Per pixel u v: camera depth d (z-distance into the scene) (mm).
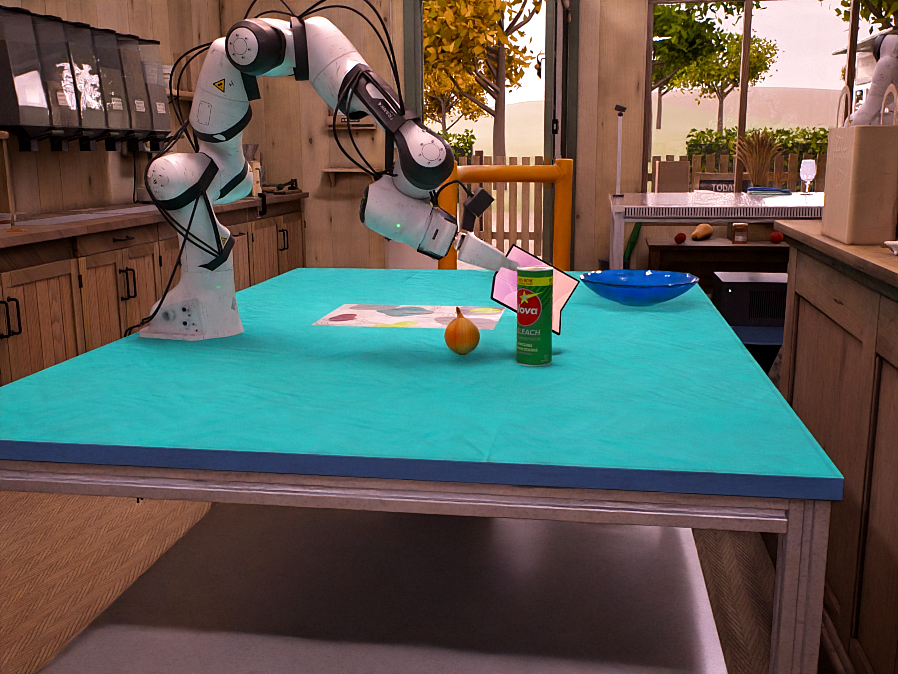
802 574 1164
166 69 5148
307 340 1941
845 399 1971
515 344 1885
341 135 6271
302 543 2115
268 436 1290
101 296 3819
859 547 1807
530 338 1684
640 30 5815
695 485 1141
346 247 6423
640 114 5916
